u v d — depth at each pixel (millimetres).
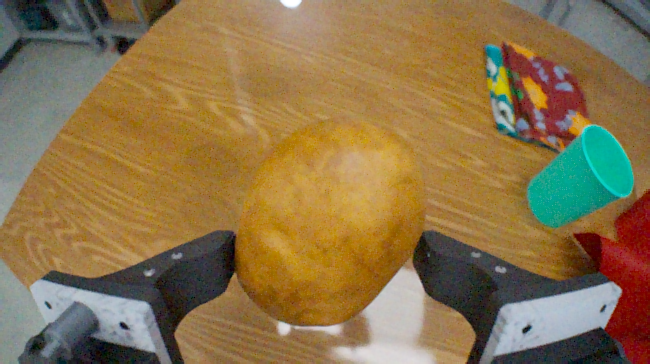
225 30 393
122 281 84
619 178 203
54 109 1364
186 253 108
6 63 1608
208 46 376
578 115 322
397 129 317
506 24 441
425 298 237
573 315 54
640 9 440
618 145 202
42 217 256
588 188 198
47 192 270
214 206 271
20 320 841
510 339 56
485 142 314
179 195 275
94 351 57
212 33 390
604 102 370
